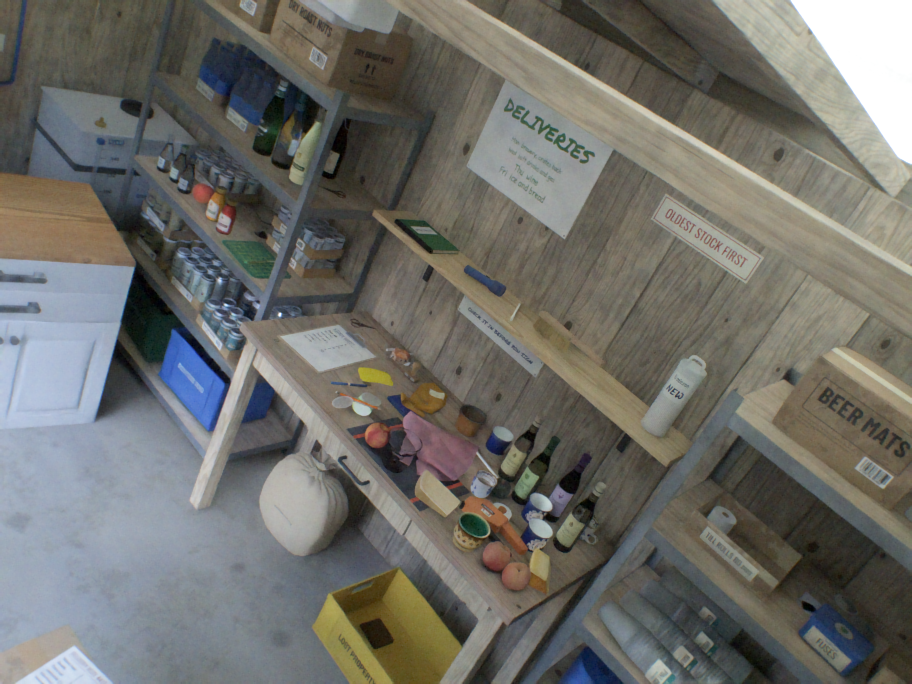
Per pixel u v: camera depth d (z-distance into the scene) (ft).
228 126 10.030
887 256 2.235
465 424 8.980
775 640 5.994
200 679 8.299
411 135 9.785
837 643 5.944
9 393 9.641
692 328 7.753
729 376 7.570
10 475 9.387
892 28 3.230
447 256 9.173
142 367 11.536
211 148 12.429
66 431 10.336
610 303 8.292
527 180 8.775
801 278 7.063
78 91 12.011
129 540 9.354
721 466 7.652
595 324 8.431
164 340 11.585
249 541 10.135
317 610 9.696
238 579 9.569
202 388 10.893
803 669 5.883
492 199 9.110
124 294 9.724
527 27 8.577
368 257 10.261
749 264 7.332
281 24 9.190
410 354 10.017
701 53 7.301
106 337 9.948
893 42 3.428
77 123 11.062
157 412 11.380
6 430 9.920
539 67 2.792
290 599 9.658
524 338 8.226
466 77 9.162
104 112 11.781
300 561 10.227
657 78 7.712
